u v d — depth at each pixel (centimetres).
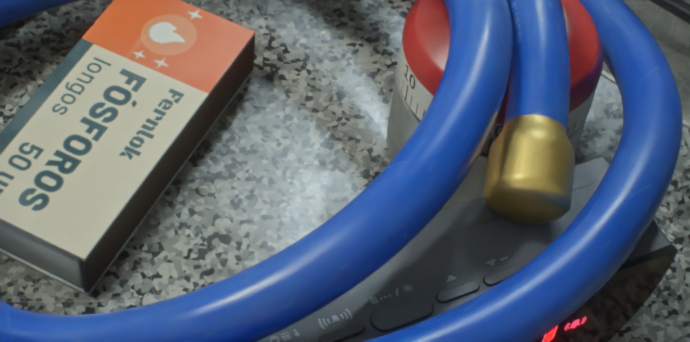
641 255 39.7
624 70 44.4
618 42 45.5
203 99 46.3
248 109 48.8
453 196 45.8
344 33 51.3
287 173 47.2
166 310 35.6
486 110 37.8
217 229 45.6
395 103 46.0
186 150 46.7
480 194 45.4
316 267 35.2
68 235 42.5
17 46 49.7
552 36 40.7
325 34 51.2
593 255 37.2
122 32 47.8
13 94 48.3
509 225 40.1
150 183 44.8
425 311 37.9
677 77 59.1
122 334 35.7
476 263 39.2
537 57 40.3
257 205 46.3
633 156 39.8
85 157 44.4
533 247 39.7
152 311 35.7
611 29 46.1
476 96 37.8
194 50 47.5
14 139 44.6
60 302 43.4
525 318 35.9
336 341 37.2
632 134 40.8
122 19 48.1
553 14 41.2
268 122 48.5
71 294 43.6
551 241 39.8
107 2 51.3
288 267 35.3
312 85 49.7
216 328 35.2
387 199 35.9
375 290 38.4
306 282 35.2
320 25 51.5
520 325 35.9
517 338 35.9
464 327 35.4
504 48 39.3
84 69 46.6
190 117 45.8
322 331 37.4
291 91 49.4
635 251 39.8
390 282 38.6
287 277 35.2
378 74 50.3
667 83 43.0
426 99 43.5
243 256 45.1
